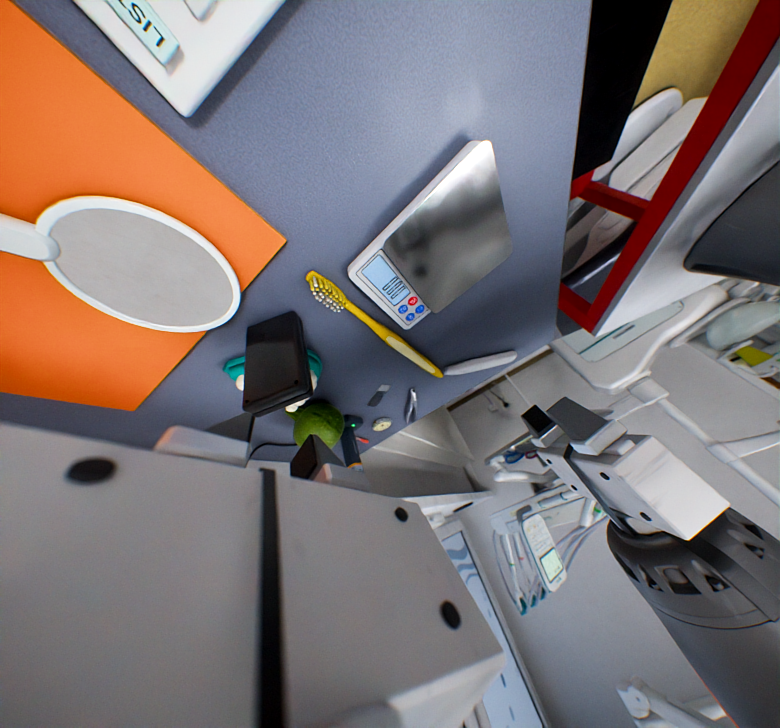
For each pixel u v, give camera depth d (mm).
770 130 313
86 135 148
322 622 50
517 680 1399
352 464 471
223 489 63
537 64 196
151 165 164
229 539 54
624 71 578
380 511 93
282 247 230
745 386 1552
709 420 1567
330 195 212
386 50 165
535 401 2080
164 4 124
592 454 188
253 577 50
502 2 167
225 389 343
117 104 144
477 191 229
